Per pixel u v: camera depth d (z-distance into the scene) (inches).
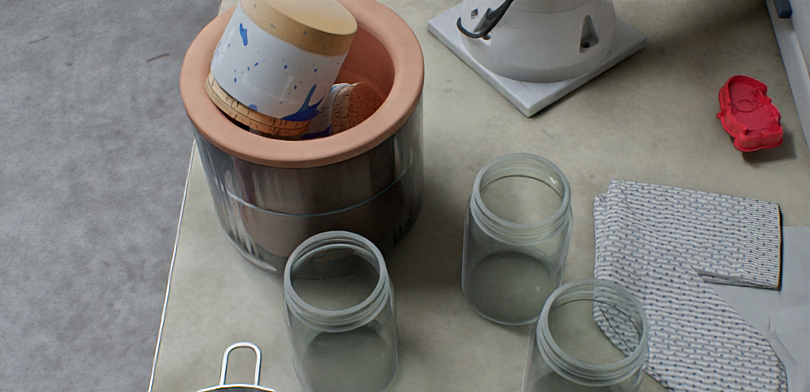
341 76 33.48
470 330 31.29
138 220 77.72
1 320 72.52
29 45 90.11
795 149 35.39
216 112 28.50
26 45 90.12
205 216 34.30
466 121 36.63
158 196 79.11
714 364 29.97
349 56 32.56
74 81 87.17
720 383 29.59
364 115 31.07
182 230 33.97
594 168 35.12
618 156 35.42
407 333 31.28
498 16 34.80
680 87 37.37
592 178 34.85
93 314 72.61
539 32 35.58
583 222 33.71
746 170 34.87
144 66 88.06
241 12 27.47
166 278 74.35
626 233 32.31
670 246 32.22
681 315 31.04
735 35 38.98
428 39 39.32
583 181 34.78
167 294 32.47
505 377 30.26
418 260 32.95
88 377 69.50
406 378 30.33
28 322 72.35
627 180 34.75
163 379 30.54
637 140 35.85
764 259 32.21
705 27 39.30
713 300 31.32
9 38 90.75
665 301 31.36
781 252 32.71
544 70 36.43
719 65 38.01
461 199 34.44
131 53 89.11
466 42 37.86
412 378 30.33
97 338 71.38
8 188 80.03
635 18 39.73
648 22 39.57
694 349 30.30
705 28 39.27
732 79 36.08
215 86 28.41
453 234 33.55
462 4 38.36
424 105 37.18
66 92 86.38
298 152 27.46
